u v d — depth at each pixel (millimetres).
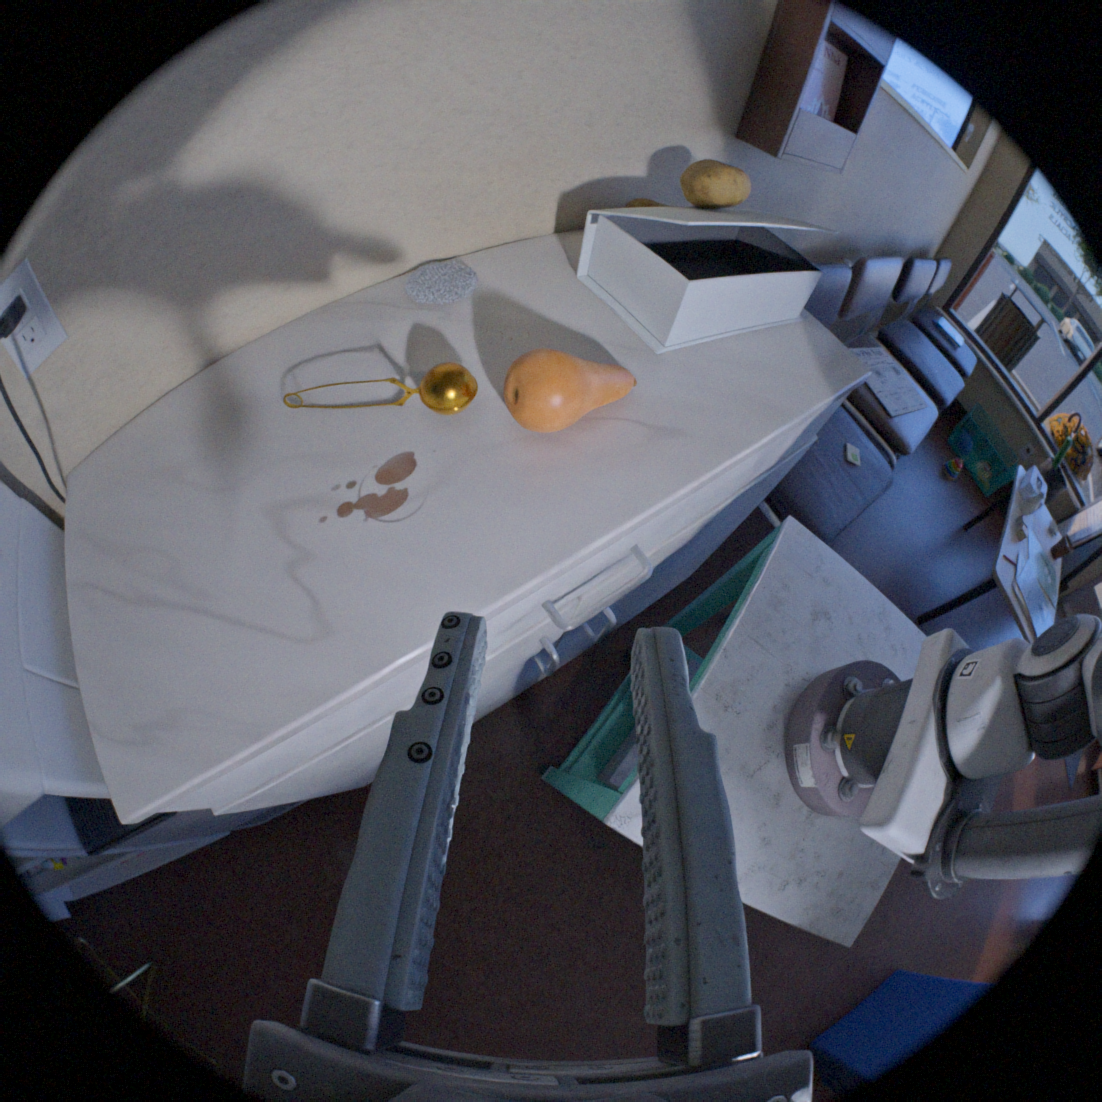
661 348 423
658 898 65
